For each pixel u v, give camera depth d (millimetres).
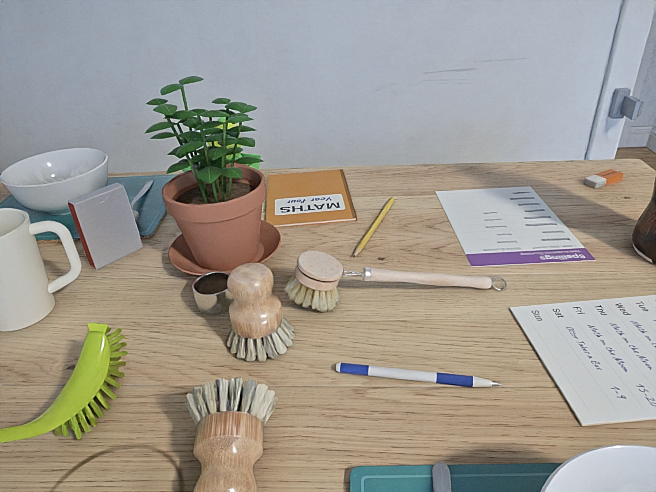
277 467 368
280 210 720
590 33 1146
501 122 1267
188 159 534
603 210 682
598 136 1254
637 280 542
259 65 1223
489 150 1308
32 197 687
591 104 1231
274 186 795
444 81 1220
